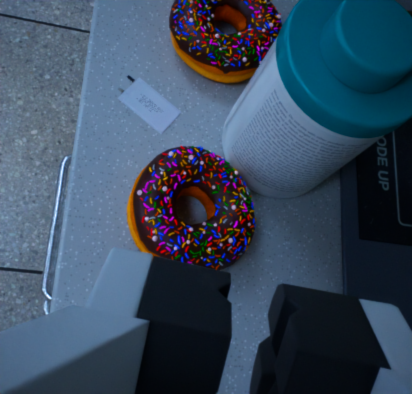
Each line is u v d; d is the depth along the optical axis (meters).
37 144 1.398
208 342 0.054
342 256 0.504
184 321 0.055
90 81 0.496
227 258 0.438
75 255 0.445
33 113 1.420
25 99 1.426
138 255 0.066
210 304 0.059
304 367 0.055
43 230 1.336
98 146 0.479
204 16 0.497
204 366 0.055
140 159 0.485
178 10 0.497
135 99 0.500
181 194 0.461
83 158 0.472
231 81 0.517
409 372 0.055
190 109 0.513
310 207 0.514
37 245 1.322
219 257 0.435
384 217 0.523
